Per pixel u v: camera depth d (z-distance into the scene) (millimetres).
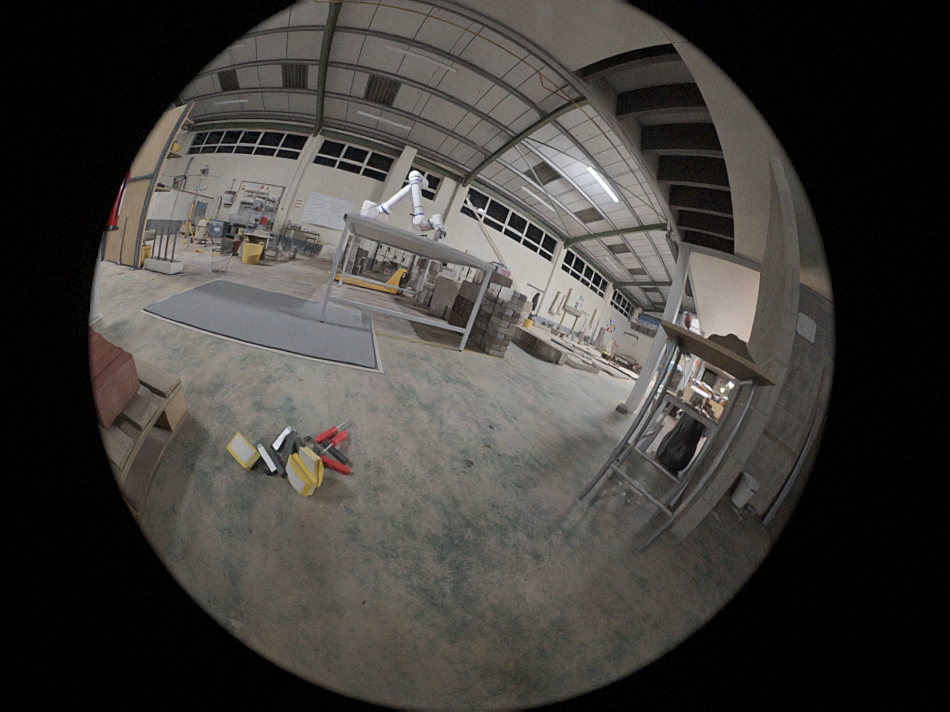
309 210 5967
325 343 1277
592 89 727
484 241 9057
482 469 795
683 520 469
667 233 5308
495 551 454
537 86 3035
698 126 491
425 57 2247
